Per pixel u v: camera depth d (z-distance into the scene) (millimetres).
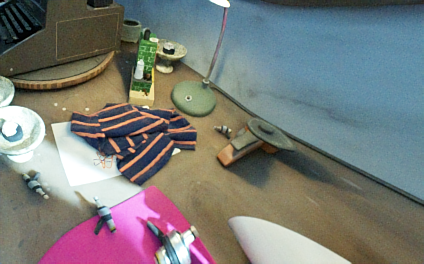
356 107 330
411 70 302
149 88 525
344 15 314
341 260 185
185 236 210
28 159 354
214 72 598
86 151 389
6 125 327
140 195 280
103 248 206
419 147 319
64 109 498
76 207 260
